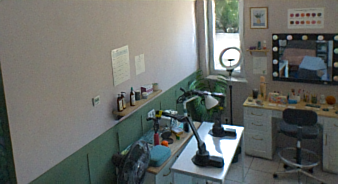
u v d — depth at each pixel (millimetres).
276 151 4461
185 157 2992
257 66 4553
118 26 3119
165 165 2927
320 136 4245
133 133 3397
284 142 4521
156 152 2981
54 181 2415
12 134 2097
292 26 4210
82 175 2703
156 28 3798
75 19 2592
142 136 3457
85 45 2704
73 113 2593
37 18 2257
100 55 2883
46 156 2354
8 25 2055
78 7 2620
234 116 4876
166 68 4051
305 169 3805
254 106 4185
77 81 2627
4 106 2068
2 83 2036
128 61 3279
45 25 2321
